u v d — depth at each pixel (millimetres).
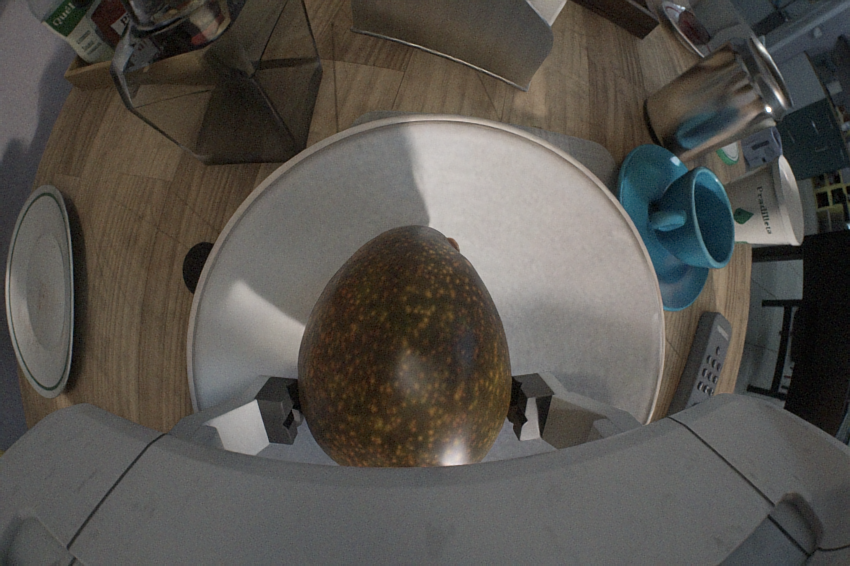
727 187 161
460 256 95
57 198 112
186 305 142
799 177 1062
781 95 61
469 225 136
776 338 1164
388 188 123
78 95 130
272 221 110
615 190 168
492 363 76
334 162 110
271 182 104
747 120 94
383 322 72
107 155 137
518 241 137
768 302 1068
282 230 114
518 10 108
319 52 157
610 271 128
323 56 157
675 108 142
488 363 74
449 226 136
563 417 77
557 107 171
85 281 131
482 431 72
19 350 96
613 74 180
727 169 194
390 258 86
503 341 84
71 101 128
